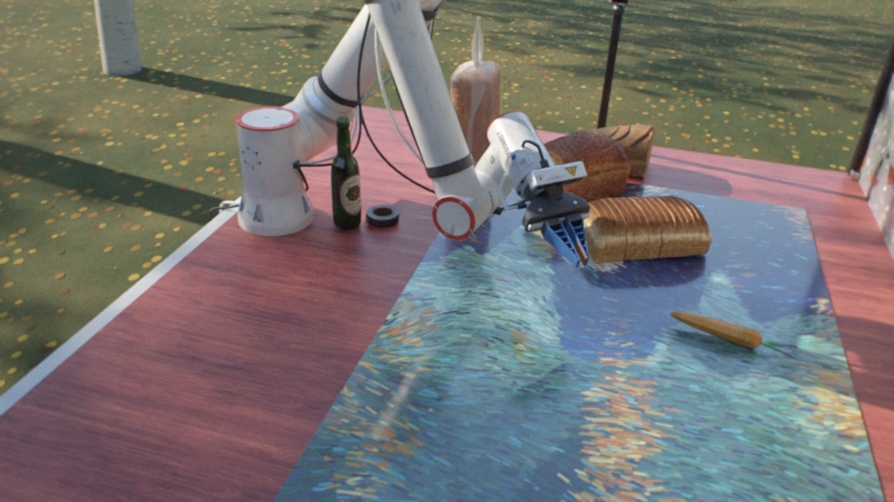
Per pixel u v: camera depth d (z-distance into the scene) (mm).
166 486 915
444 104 1203
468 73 1559
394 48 1169
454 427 1015
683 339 1203
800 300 1313
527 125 1284
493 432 1010
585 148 1525
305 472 938
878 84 1682
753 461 981
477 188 1257
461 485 929
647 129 1715
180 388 1066
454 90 1557
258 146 1369
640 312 1264
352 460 958
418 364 1126
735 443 1008
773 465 976
